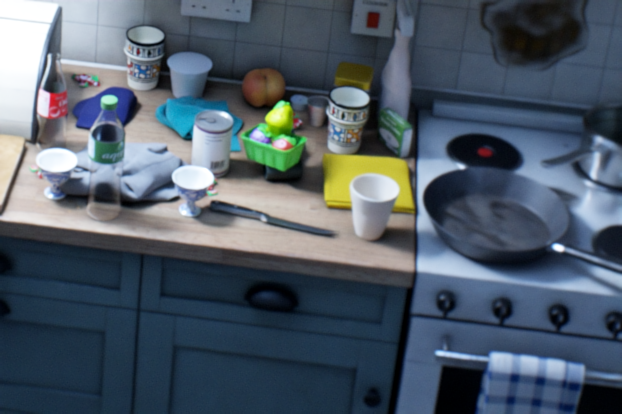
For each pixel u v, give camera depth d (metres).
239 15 3.502
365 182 3.131
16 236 3.116
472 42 3.504
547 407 3.051
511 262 3.063
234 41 3.573
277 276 3.110
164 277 3.152
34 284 3.187
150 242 3.084
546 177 3.360
